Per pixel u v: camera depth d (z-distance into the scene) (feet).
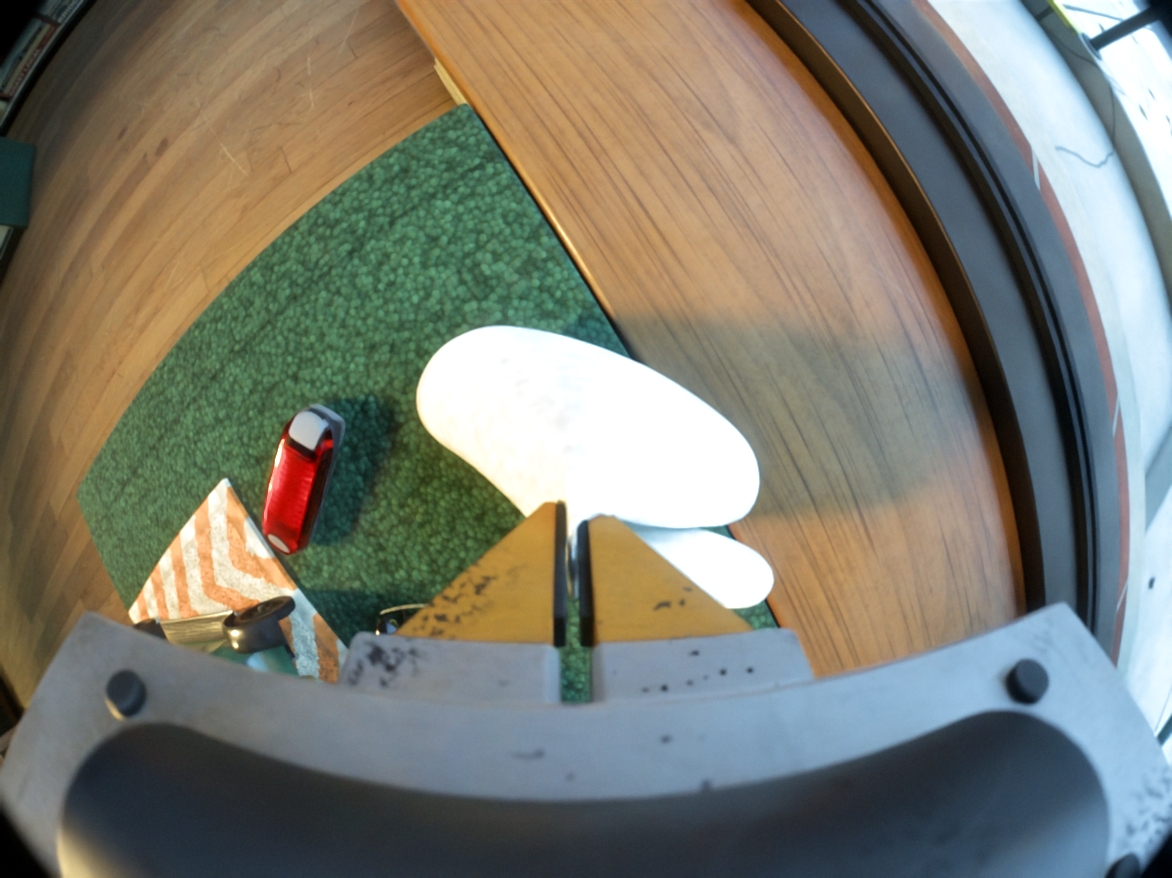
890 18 0.518
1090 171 2.253
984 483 0.705
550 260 0.672
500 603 0.224
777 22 0.597
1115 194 2.256
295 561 0.732
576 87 0.637
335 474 0.712
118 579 0.755
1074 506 0.646
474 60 0.630
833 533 0.716
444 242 0.670
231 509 0.709
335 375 0.694
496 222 0.666
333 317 0.683
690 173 0.654
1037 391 0.621
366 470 0.711
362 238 0.668
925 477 0.704
